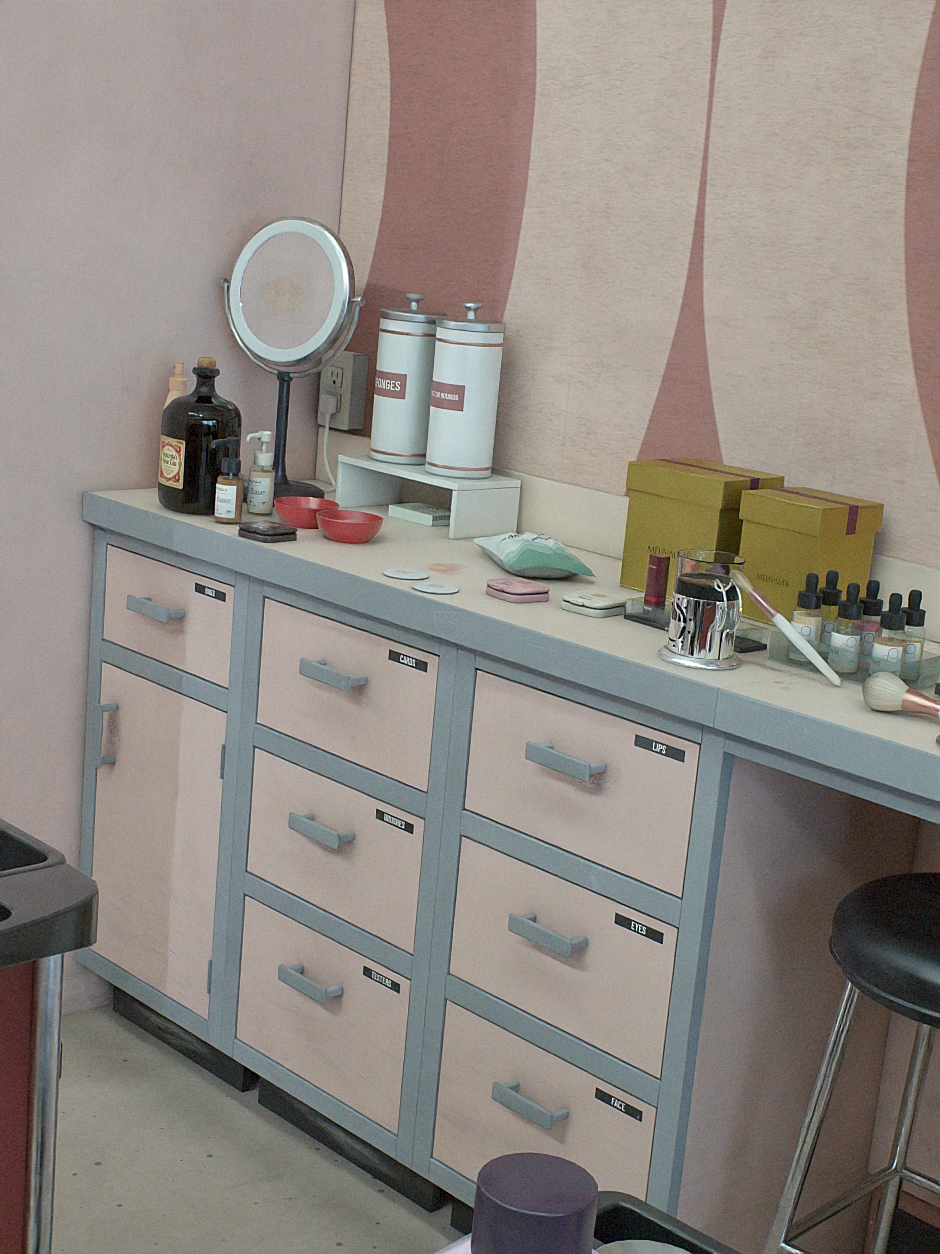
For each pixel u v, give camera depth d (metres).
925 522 2.241
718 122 2.403
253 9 2.740
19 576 2.675
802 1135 2.011
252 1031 2.584
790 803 2.055
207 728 2.593
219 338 2.827
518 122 2.651
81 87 2.573
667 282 2.487
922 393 2.228
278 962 2.527
